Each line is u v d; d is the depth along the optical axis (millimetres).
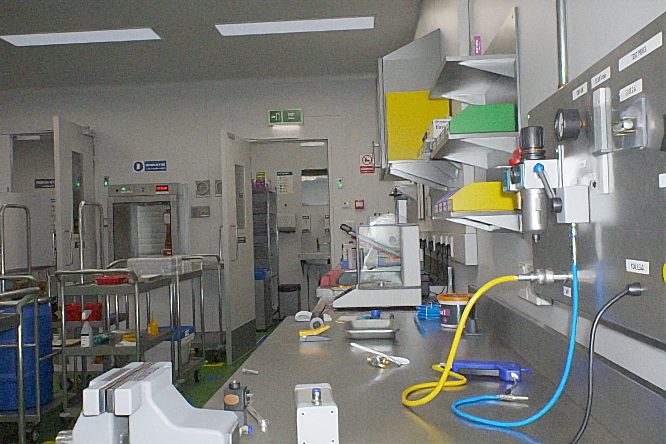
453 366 1244
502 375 1183
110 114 6589
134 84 6550
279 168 8638
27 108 6646
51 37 4916
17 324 2452
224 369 5494
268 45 5348
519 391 1102
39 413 3641
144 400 711
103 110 6594
